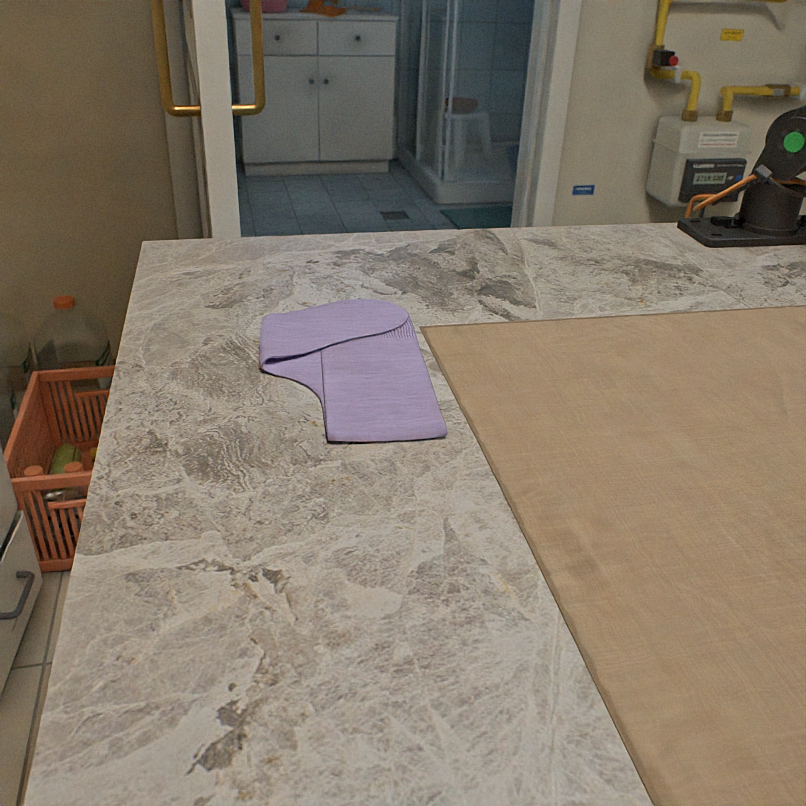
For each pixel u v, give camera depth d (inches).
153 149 76.33
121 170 76.65
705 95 86.46
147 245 31.33
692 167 82.39
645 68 83.33
